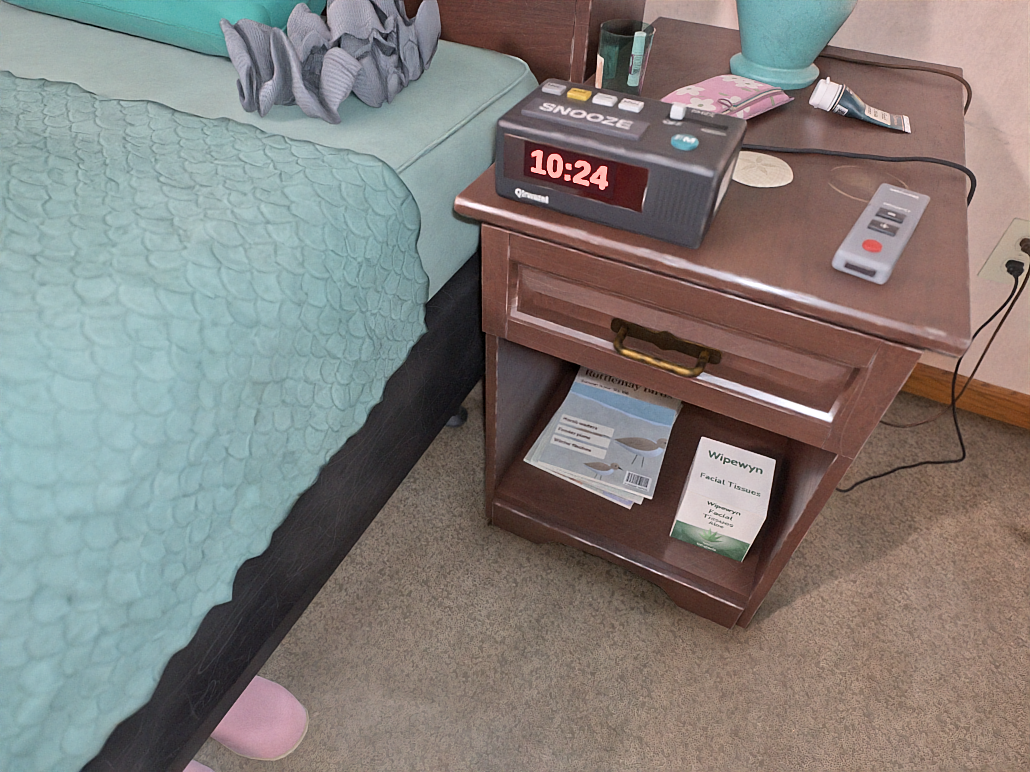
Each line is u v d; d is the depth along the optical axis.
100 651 0.502
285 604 0.796
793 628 1.027
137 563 0.510
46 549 0.440
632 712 0.931
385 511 1.158
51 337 0.468
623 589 1.065
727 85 0.872
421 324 0.827
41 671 0.457
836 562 1.113
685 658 0.988
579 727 0.915
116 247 0.545
